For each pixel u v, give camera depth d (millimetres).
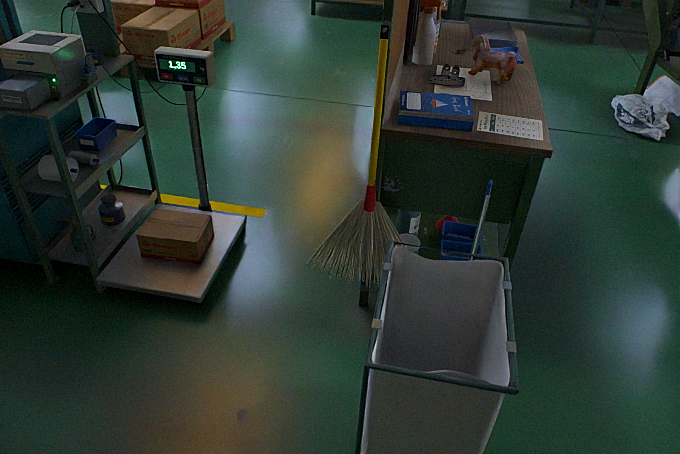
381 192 1943
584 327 2197
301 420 1814
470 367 1779
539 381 1976
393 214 2480
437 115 1736
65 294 2234
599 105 3953
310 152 3240
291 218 2710
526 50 2394
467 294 1605
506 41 2359
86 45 2194
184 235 2223
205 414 1818
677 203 2954
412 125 1766
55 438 1725
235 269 2396
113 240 2289
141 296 2242
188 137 3331
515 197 1848
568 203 2912
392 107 1869
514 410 1875
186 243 2204
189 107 2275
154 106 3657
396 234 1945
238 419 1808
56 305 2183
